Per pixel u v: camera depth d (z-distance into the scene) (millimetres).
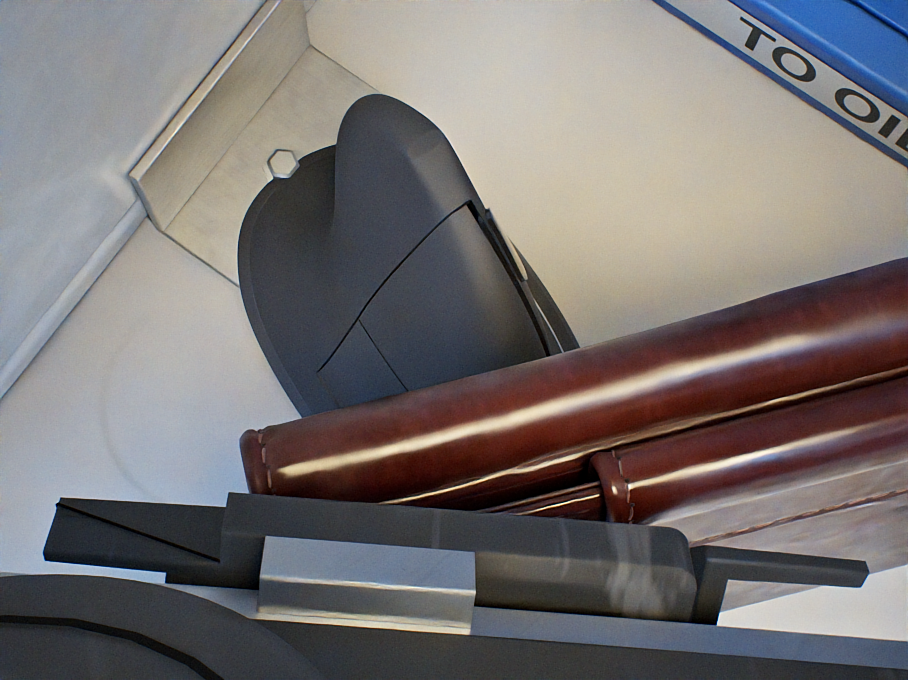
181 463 387
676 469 238
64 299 376
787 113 411
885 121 393
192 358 392
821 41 383
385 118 330
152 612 78
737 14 394
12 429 387
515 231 402
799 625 381
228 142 398
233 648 74
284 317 383
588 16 415
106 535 180
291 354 383
